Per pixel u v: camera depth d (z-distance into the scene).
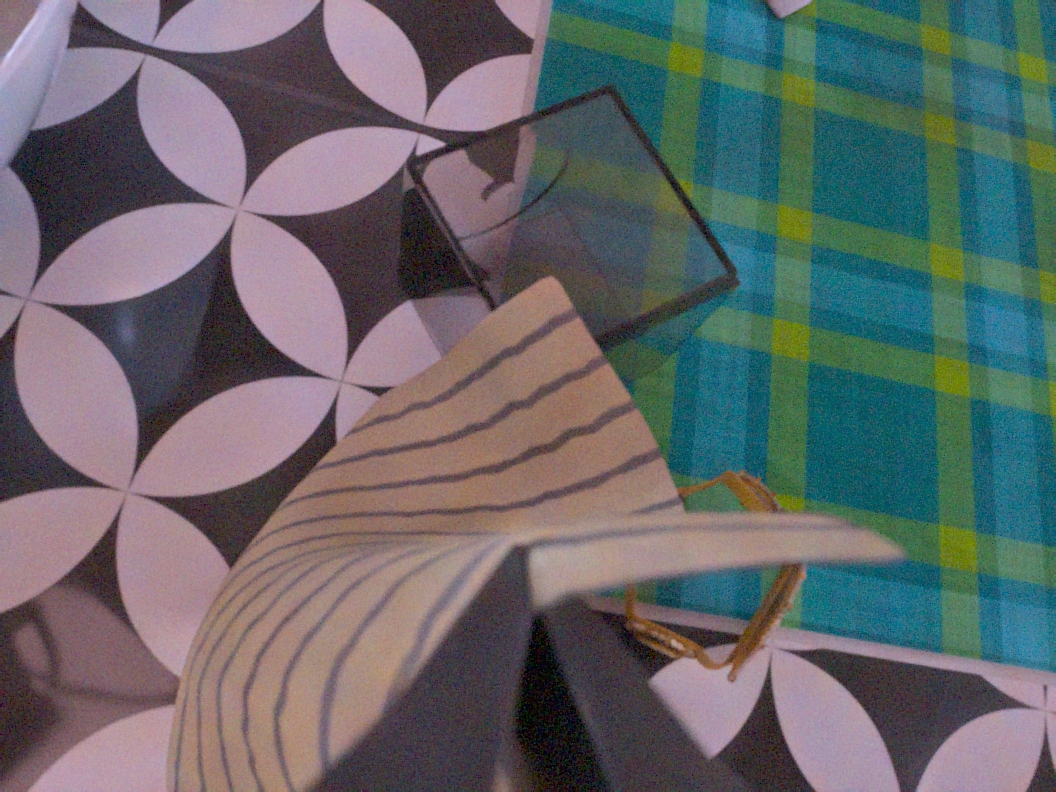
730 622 0.290
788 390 0.325
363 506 0.238
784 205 0.355
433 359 0.305
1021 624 0.311
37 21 0.203
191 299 0.295
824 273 0.347
